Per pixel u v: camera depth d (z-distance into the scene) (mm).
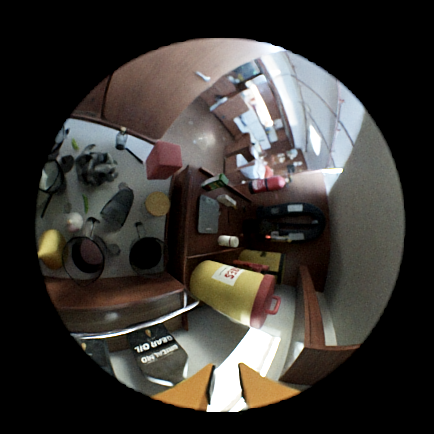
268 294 240
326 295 407
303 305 231
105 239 228
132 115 561
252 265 523
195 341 237
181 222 378
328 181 1273
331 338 142
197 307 411
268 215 774
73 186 131
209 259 489
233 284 288
